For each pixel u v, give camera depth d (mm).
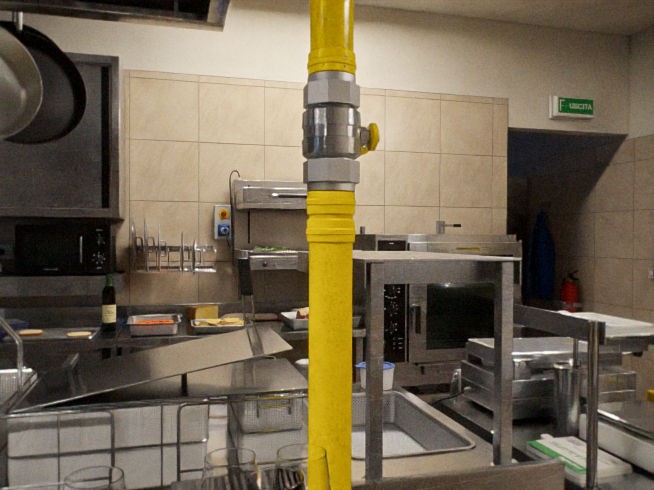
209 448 1351
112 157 3041
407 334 3166
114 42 3448
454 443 1477
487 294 3590
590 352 1197
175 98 3539
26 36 2124
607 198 4638
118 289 3091
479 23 4084
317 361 931
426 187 3991
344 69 918
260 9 3674
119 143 3050
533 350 1681
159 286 3534
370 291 1170
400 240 3134
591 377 1197
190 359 1233
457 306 3671
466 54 4062
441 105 4009
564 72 4276
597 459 1202
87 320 3408
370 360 1171
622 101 4416
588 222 4847
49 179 3000
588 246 4847
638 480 1246
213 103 3599
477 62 4085
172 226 3548
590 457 1200
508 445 1259
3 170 2942
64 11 1851
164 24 1960
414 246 3147
